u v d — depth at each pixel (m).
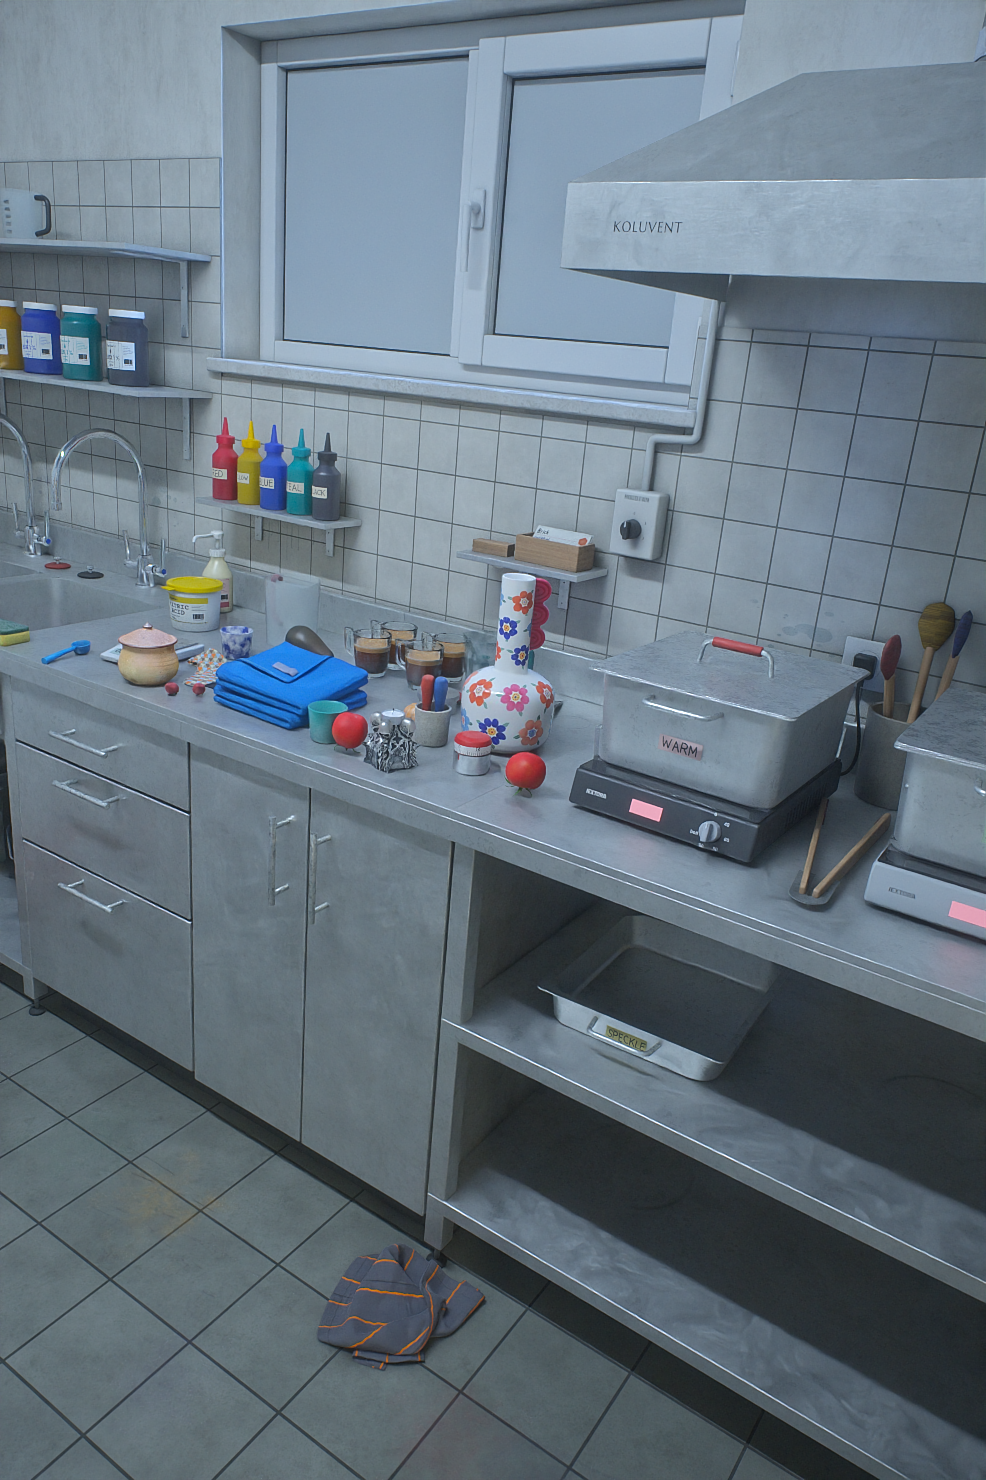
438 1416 1.671
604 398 2.124
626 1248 1.808
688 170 1.314
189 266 2.529
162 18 2.404
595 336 2.145
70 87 2.614
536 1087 2.182
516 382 2.253
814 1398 1.574
